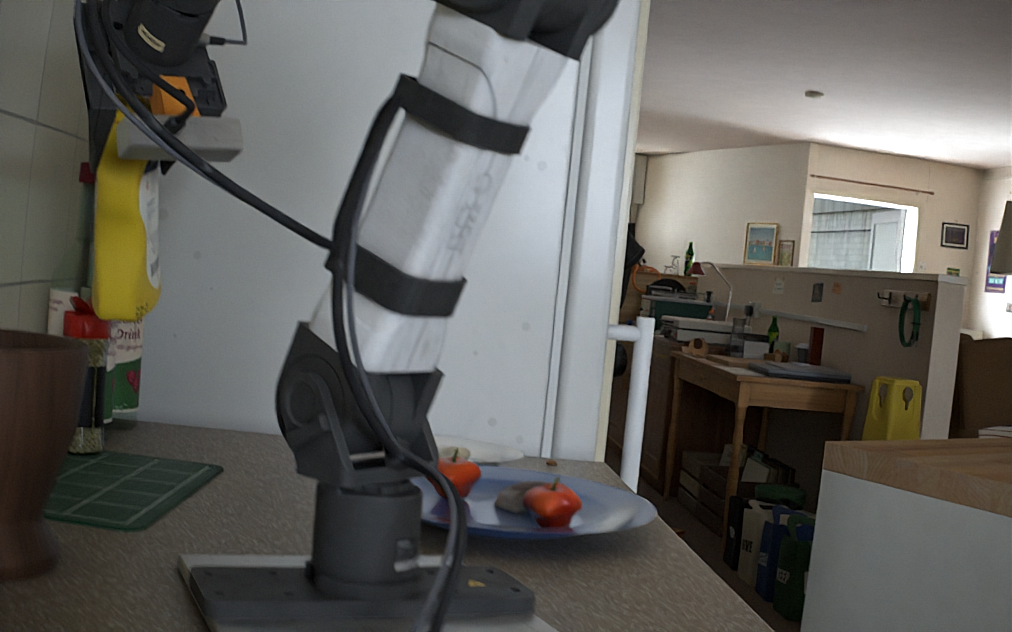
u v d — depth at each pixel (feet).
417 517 2.165
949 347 14.322
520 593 2.256
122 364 3.788
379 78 4.167
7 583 2.024
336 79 4.141
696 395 19.968
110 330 3.333
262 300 4.152
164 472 3.214
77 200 3.872
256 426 4.177
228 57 4.070
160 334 4.097
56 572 2.153
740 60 23.754
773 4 18.562
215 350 4.135
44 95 3.321
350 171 4.173
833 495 5.069
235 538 2.640
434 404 4.280
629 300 25.775
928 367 14.314
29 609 1.908
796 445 18.769
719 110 31.181
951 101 25.186
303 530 2.806
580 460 4.343
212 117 2.619
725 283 23.713
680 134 37.420
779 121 31.906
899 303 15.215
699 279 25.762
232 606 1.964
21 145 3.161
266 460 3.640
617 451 24.041
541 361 4.334
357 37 4.143
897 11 17.860
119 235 2.842
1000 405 14.978
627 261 10.971
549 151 4.287
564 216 4.378
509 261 4.290
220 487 3.159
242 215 4.119
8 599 1.936
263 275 4.146
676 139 38.902
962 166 36.531
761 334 21.112
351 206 1.857
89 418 3.280
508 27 1.888
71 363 2.094
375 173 4.188
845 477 5.018
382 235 2.072
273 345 4.169
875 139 33.052
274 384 4.179
